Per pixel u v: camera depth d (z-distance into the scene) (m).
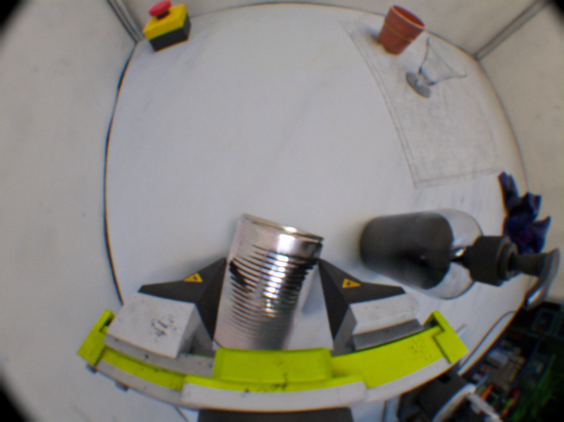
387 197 0.203
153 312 0.058
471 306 0.202
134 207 0.179
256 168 0.194
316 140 0.202
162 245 0.179
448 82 0.243
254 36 0.214
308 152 0.200
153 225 0.180
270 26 0.219
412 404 0.151
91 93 0.129
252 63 0.208
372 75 0.221
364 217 0.198
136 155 0.185
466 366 0.191
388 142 0.210
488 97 0.268
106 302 0.140
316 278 0.189
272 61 0.210
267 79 0.206
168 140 0.190
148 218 0.180
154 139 0.189
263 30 0.217
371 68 0.222
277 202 0.193
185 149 0.191
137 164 0.184
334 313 0.091
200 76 0.201
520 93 0.187
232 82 0.203
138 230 0.178
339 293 0.087
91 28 0.080
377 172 0.205
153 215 0.181
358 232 0.196
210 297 0.089
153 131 0.189
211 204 0.188
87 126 0.139
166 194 0.184
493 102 0.270
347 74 0.217
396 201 0.204
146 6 0.140
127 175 0.182
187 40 0.206
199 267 0.180
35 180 0.064
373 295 0.081
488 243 0.060
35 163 0.063
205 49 0.206
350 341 0.067
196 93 0.198
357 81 0.217
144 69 0.196
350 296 0.081
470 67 0.275
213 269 0.107
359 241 0.196
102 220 0.171
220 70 0.203
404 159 0.210
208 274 0.100
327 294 0.107
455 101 0.238
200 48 0.206
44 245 0.073
